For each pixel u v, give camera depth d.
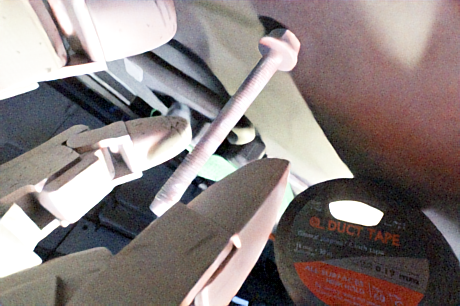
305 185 0.380
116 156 0.135
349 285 0.190
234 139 0.272
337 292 0.191
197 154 0.120
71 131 0.121
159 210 0.117
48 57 0.081
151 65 0.212
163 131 0.127
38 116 2.246
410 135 0.136
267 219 0.058
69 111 2.309
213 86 0.266
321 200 0.219
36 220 0.110
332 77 0.136
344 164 0.225
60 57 0.089
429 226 0.190
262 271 7.291
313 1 0.103
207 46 0.196
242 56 0.176
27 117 2.213
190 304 0.058
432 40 0.089
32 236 0.100
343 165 0.229
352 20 0.099
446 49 0.090
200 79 0.273
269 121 0.250
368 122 0.150
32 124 2.240
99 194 0.116
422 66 0.098
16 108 2.168
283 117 0.221
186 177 0.119
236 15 0.142
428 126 0.123
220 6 0.144
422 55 0.095
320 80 0.144
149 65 0.213
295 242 0.213
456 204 0.170
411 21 0.088
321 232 0.210
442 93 0.104
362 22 0.097
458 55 0.090
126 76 0.580
